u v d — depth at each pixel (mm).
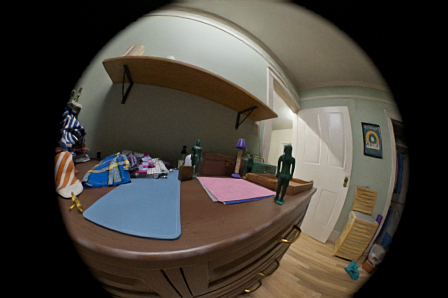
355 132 625
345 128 689
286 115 2670
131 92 236
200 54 372
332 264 340
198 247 61
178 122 441
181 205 122
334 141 865
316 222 962
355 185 643
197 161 322
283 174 184
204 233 80
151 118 353
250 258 146
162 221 75
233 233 88
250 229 97
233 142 661
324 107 919
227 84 352
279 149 4027
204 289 89
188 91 411
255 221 115
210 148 574
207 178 304
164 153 430
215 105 539
